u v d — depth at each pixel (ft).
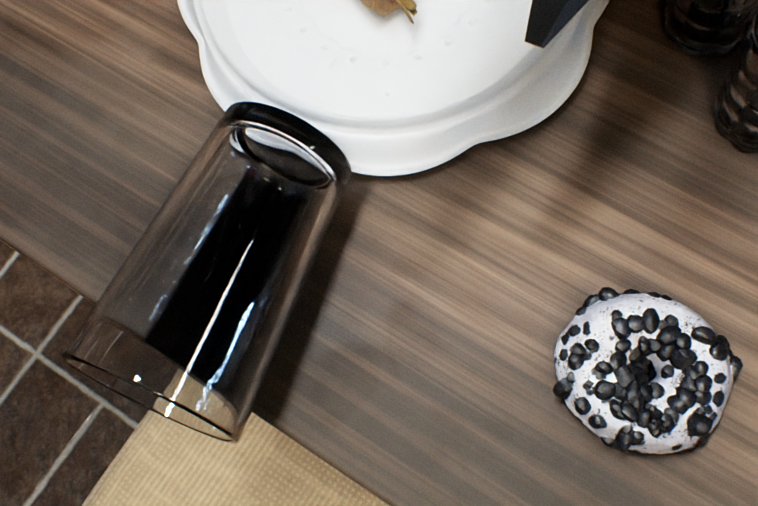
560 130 1.614
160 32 1.785
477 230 1.568
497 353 1.490
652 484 1.393
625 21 1.674
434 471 1.438
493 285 1.531
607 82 1.636
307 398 1.501
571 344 1.393
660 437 1.336
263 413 1.501
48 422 4.158
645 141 1.588
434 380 1.487
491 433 1.448
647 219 1.539
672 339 1.353
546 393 1.459
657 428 1.323
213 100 1.718
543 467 1.421
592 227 1.546
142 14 1.805
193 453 2.432
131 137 1.711
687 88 1.614
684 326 1.366
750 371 1.434
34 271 4.428
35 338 4.307
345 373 1.508
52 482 4.060
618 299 1.409
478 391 1.473
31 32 1.821
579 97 1.632
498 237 1.559
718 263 1.499
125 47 1.782
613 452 1.416
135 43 1.783
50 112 1.751
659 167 1.569
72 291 4.368
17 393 4.223
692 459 1.399
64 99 1.757
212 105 1.714
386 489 1.437
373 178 1.624
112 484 2.449
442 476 1.433
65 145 1.721
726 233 1.515
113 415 4.134
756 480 1.378
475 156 1.616
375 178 1.624
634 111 1.610
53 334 4.304
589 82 1.640
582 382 1.365
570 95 1.635
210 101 1.718
